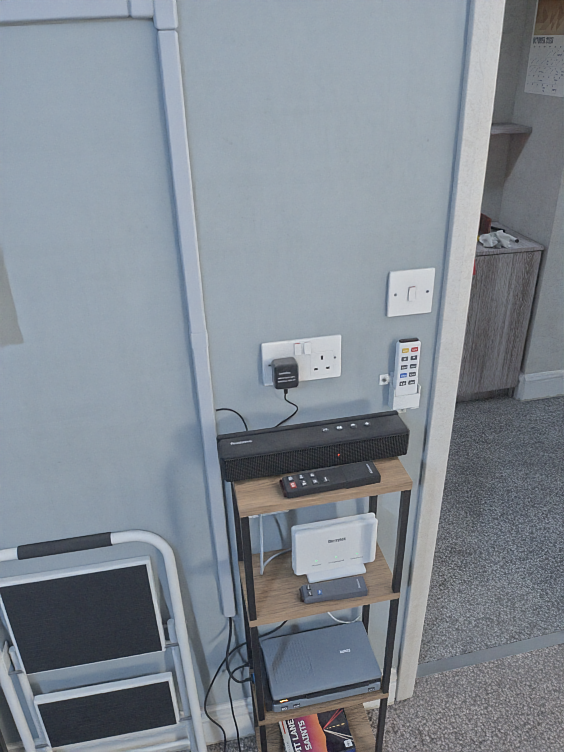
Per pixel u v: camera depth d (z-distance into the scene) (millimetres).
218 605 1338
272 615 1111
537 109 2588
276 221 940
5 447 1033
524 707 1631
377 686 1308
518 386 3007
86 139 826
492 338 2836
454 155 947
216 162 878
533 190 2702
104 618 1228
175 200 881
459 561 2113
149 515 1172
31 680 1335
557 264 2699
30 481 1078
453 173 962
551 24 2401
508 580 2030
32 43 756
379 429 1043
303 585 1150
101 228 890
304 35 819
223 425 1106
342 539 1154
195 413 1080
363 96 875
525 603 1943
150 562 1215
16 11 723
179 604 1249
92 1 735
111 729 1350
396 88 879
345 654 1334
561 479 2487
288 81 844
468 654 1784
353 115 886
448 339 1100
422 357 1125
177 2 768
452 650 1800
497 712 1622
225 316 1001
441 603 1956
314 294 1015
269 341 1041
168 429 1085
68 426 1039
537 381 2992
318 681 1278
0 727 1396
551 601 1945
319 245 975
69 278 916
